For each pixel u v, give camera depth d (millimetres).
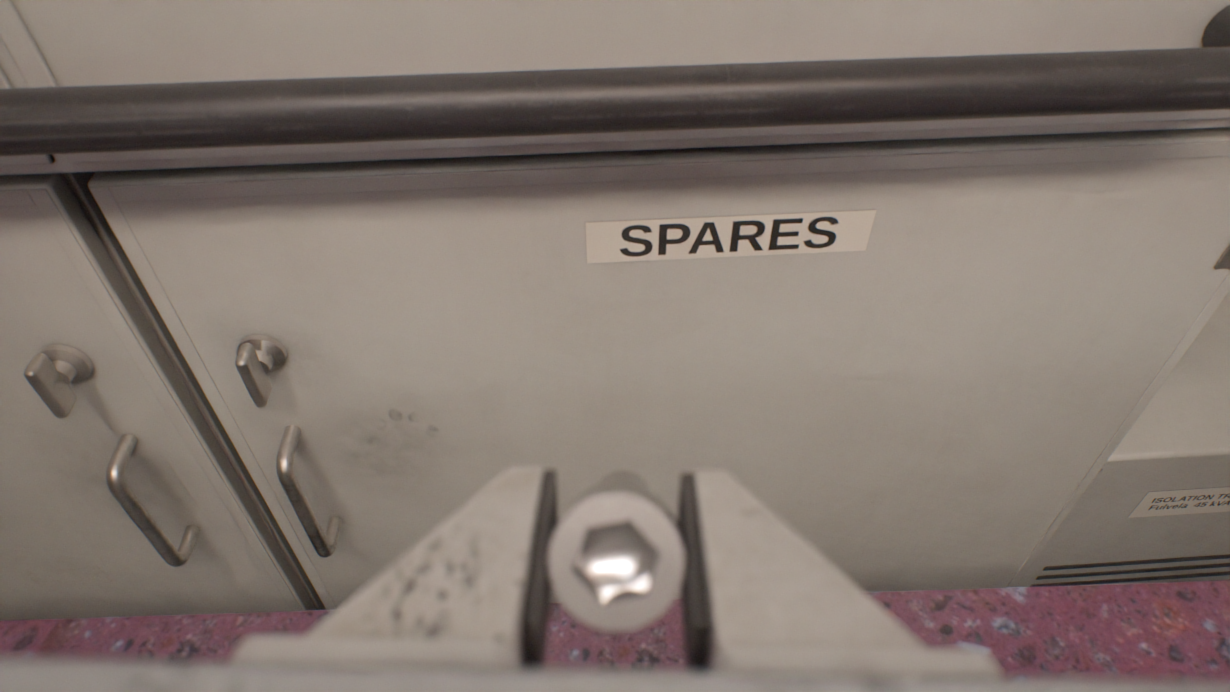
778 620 89
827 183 427
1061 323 518
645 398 542
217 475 568
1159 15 375
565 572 103
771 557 100
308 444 552
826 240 454
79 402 506
